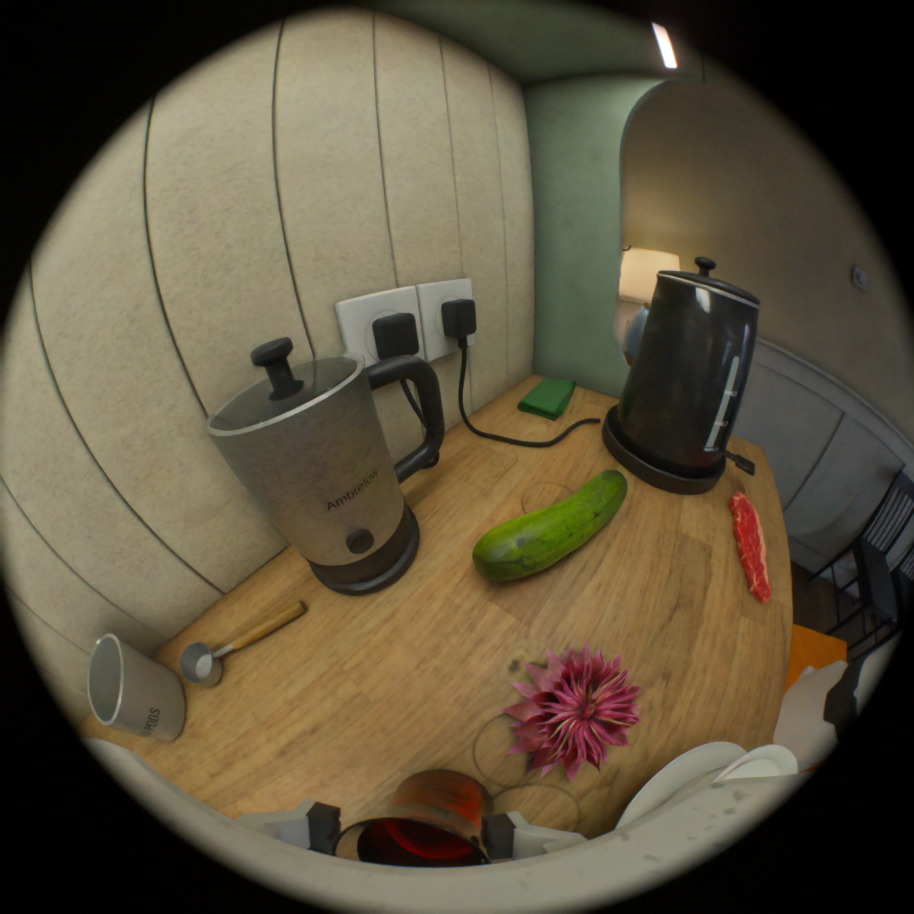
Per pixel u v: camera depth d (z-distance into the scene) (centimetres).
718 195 38.3
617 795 5.5
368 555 16.9
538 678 12.3
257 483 11.2
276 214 11.1
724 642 11.3
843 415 35.3
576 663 11.7
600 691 10.4
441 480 29.0
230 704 10.0
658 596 16.1
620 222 24.6
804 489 61.3
